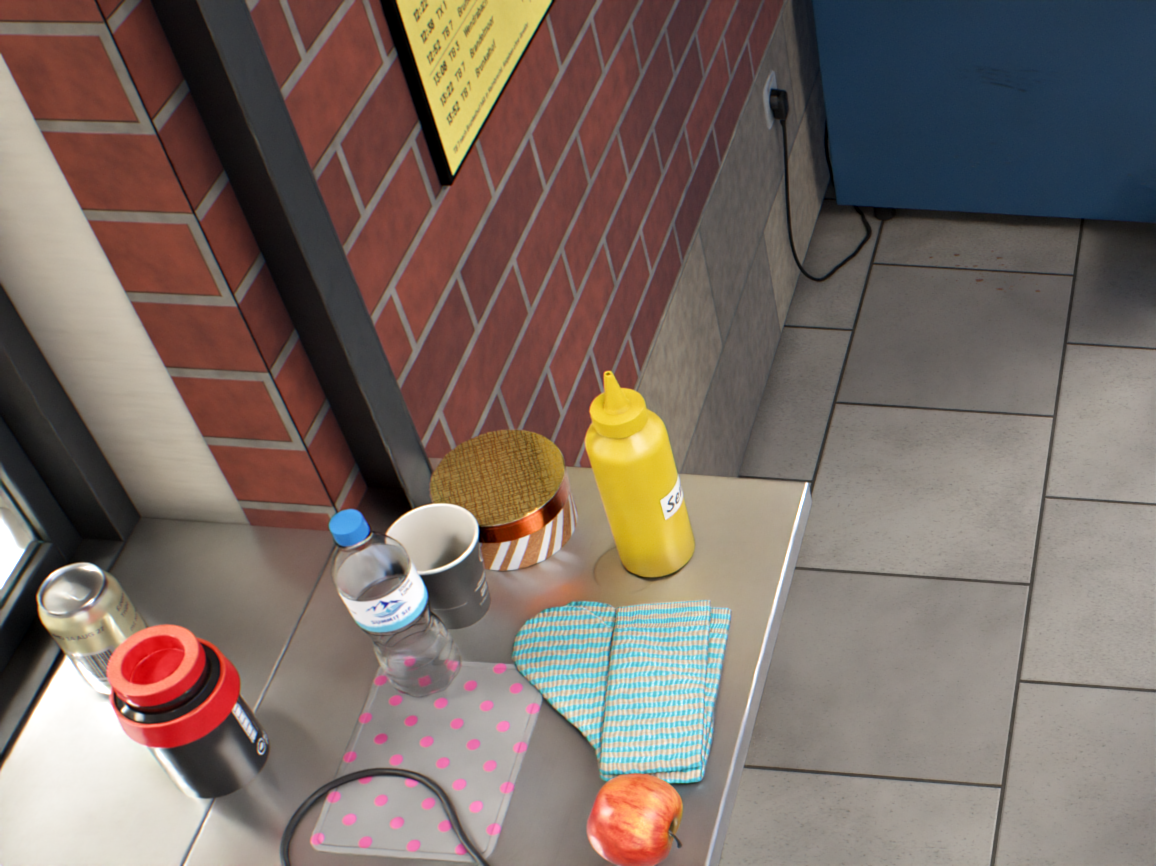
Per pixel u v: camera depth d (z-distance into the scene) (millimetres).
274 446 1437
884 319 3173
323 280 1308
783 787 2496
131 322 1337
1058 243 3324
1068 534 2826
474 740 1372
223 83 1210
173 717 1253
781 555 1507
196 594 1472
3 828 1312
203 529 1522
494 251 1807
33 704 1392
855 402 3027
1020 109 3078
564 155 1987
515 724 1383
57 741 1368
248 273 1322
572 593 1477
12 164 1215
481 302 1784
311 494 1484
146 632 1271
